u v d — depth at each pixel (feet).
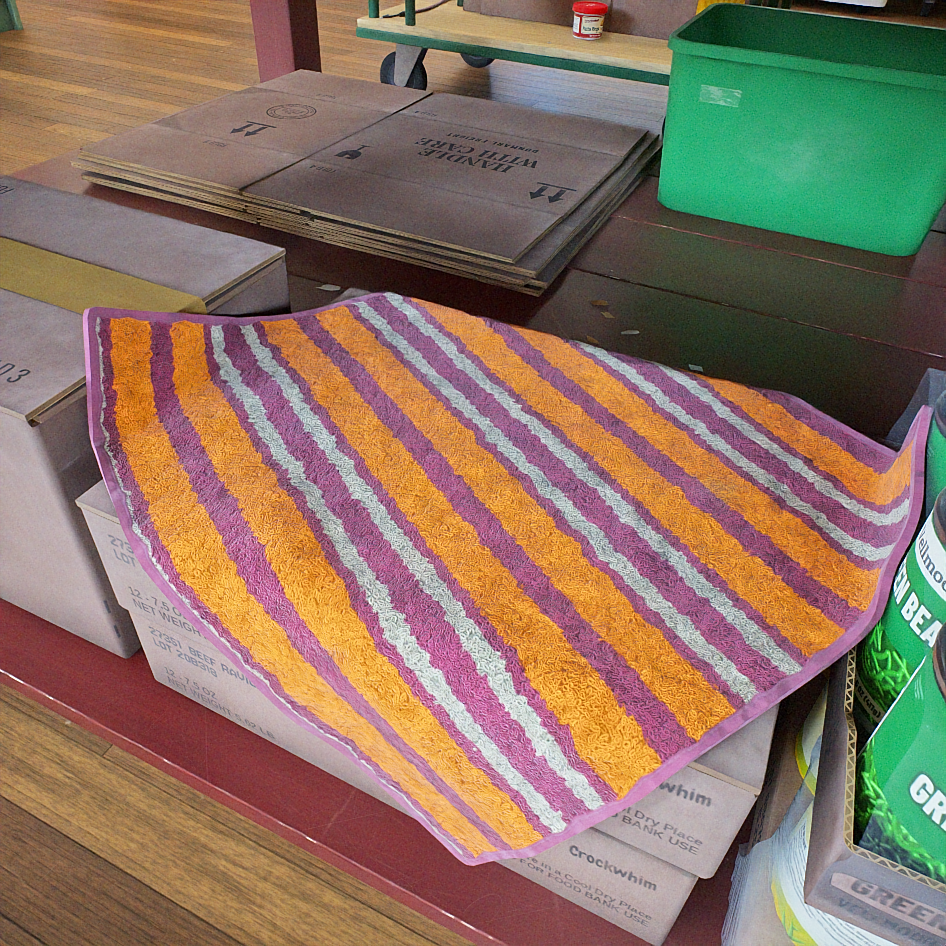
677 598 1.135
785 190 3.394
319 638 1.114
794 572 1.177
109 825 1.936
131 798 1.989
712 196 3.549
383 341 1.644
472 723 1.047
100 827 1.931
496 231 3.092
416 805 1.213
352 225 3.168
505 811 1.076
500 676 1.026
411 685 1.067
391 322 1.706
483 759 1.059
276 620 1.143
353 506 1.260
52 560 1.535
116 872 1.853
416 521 1.238
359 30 6.121
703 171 3.497
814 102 3.134
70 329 1.451
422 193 3.366
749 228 3.554
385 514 1.248
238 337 1.602
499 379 1.550
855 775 0.996
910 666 1.069
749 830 1.451
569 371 1.581
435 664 1.053
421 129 4.020
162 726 1.571
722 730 0.975
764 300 3.033
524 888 1.360
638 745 0.965
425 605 1.100
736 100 3.255
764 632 1.094
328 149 3.744
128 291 1.558
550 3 6.094
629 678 1.022
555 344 1.657
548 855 1.269
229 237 1.776
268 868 1.872
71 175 3.757
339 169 3.547
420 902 1.345
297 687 1.168
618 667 1.034
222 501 1.247
